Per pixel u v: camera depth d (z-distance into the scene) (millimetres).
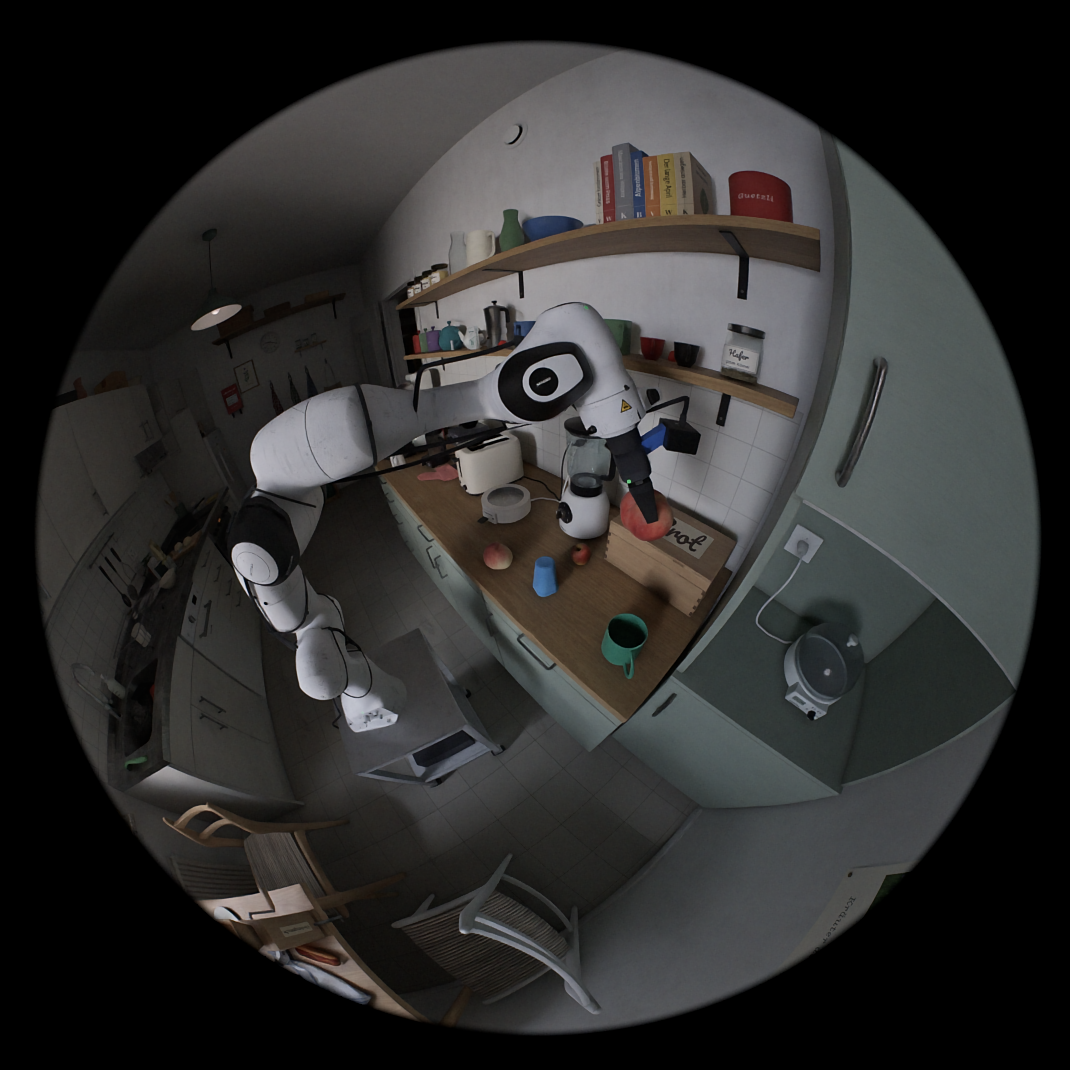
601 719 686
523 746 1153
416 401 330
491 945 240
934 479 92
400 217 1003
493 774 1043
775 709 449
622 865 660
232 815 245
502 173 501
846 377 140
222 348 1322
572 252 550
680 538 695
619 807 889
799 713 422
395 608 1798
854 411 148
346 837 674
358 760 539
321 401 229
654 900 380
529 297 841
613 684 566
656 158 189
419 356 1299
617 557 808
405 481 1294
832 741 335
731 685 521
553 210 539
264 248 687
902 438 113
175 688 432
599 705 642
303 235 815
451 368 1475
